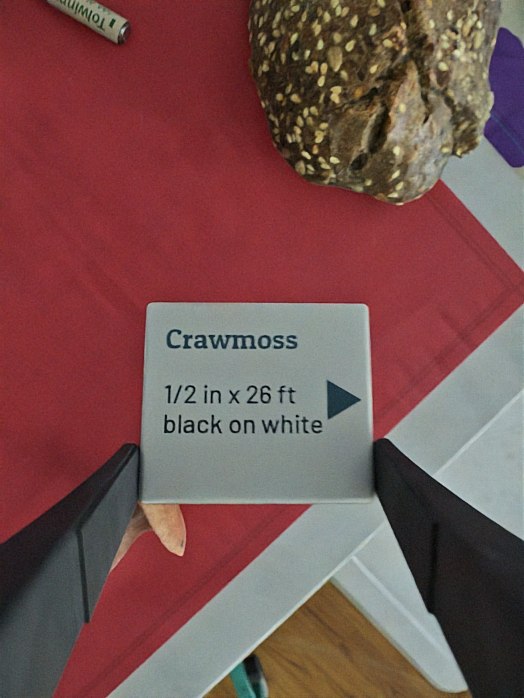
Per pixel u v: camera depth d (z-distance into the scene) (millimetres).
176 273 255
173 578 258
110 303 254
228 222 255
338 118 224
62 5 240
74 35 250
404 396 261
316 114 224
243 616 261
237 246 256
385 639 1199
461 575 96
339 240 258
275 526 260
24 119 250
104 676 258
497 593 83
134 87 252
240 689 981
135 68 251
